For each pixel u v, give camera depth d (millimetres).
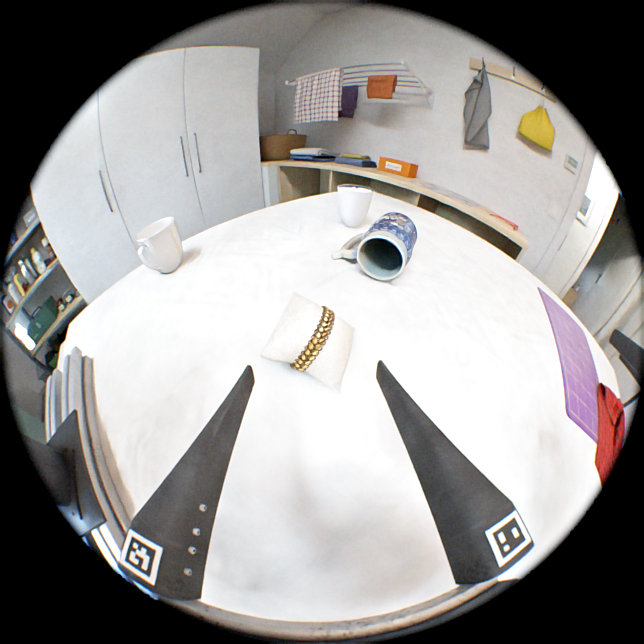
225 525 87
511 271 385
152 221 770
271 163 1054
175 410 146
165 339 198
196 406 153
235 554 68
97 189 370
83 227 407
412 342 215
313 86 539
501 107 261
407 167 784
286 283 272
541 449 106
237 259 312
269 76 781
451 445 56
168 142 533
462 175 720
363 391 176
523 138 303
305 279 279
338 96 553
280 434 147
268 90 915
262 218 441
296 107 705
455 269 336
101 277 644
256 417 155
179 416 143
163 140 502
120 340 188
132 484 83
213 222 1109
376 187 1156
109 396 134
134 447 109
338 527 96
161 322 215
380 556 74
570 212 315
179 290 258
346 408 165
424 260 342
